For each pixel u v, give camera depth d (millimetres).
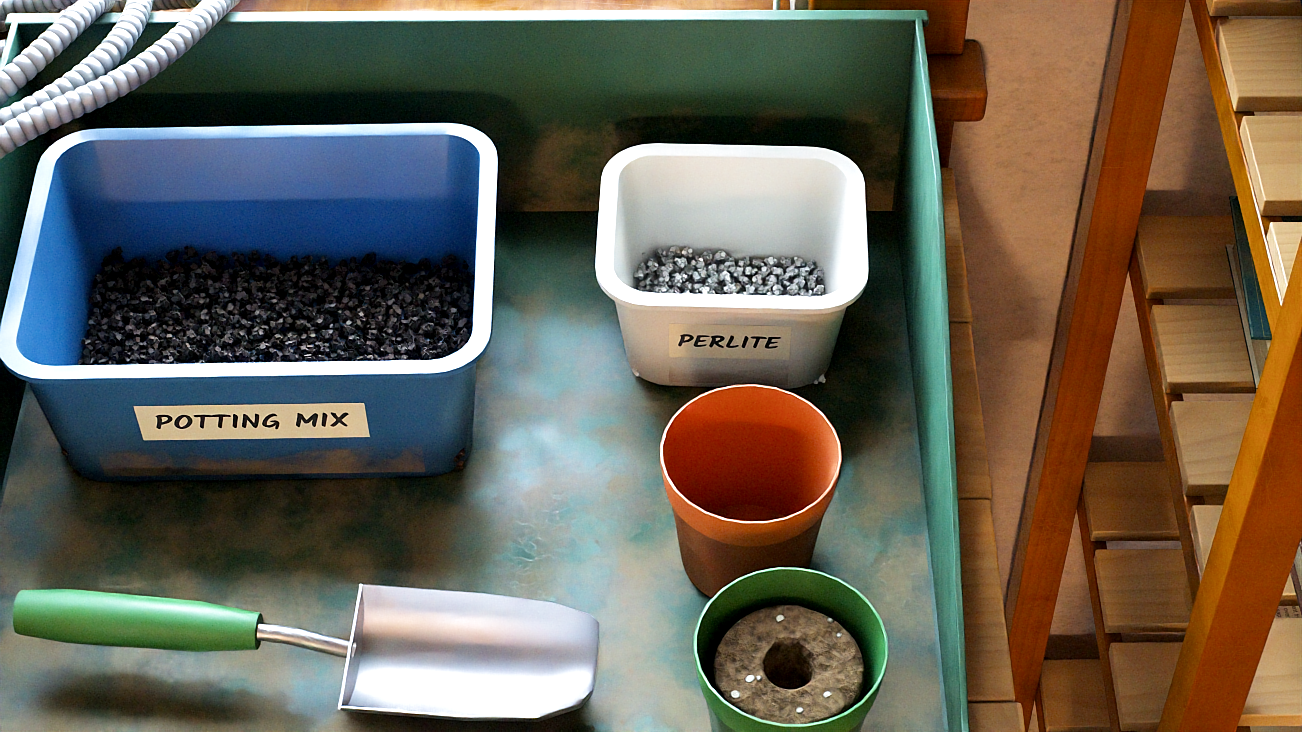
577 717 1137
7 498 1230
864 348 1301
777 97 1307
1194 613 1144
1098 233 1422
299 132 1266
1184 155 1441
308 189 1289
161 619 1120
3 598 1186
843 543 1209
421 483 1236
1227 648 1124
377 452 1214
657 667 1157
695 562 1167
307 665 1158
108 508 1225
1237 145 1176
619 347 1302
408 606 1155
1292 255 1102
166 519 1220
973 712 1144
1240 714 1167
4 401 1239
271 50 1281
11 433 1253
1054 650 1839
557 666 1149
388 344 1272
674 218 1312
